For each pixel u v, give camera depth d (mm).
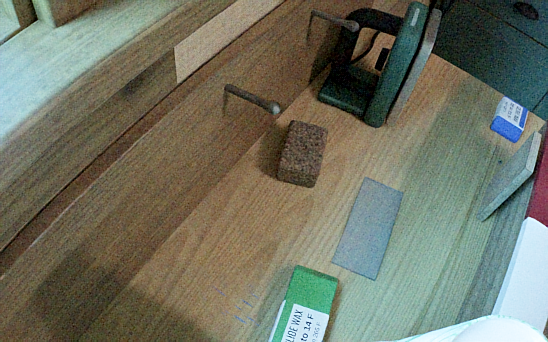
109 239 353
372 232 512
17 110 158
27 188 230
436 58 716
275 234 495
